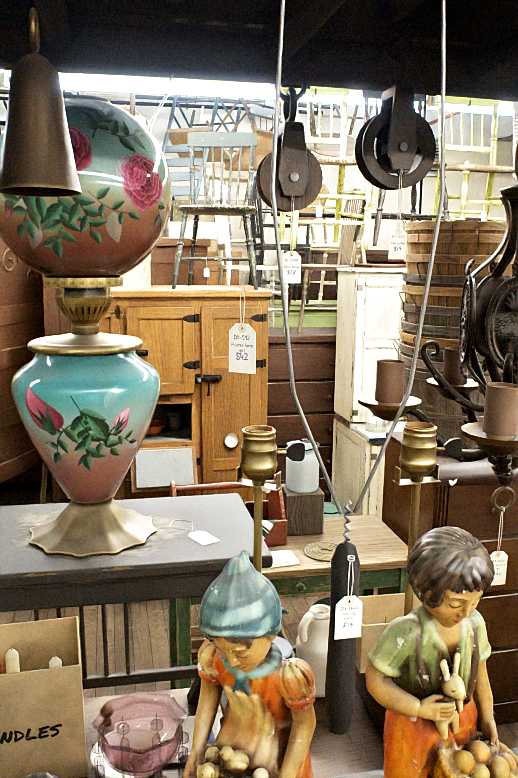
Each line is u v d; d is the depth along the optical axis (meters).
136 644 3.286
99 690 2.925
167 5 0.816
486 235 2.341
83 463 0.945
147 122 4.753
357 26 0.866
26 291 4.334
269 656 0.655
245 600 0.609
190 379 3.648
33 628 1.144
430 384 1.033
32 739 1.024
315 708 1.238
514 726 2.708
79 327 0.962
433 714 0.654
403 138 0.858
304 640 1.256
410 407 0.874
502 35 0.906
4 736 1.011
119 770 1.066
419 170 0.882
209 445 3.739
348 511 0.587
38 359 0.944
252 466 0.693
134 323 3.533
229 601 0.608
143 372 0.958
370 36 0.874
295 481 2.667
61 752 1.041
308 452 2.646
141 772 1.056
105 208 0.845
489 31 0.901
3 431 4.208
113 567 0.925
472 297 0.842
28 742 1.023
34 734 1.023
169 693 1.276
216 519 1.097
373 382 4.205
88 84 3.681
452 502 2.464
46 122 0.535
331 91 3.742
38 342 0.944
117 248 0.886
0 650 1.135
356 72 0.910
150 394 0.958
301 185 0.847
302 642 1.265
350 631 0.596
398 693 0.665
